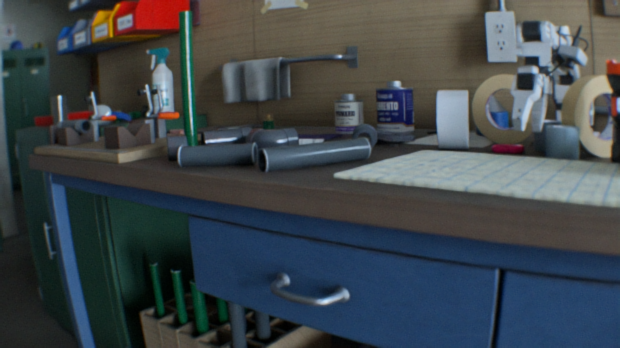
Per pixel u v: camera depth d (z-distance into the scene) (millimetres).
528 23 680
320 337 1264
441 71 1180
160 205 818
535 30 674
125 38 1712
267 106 1543
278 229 658
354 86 1341
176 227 1630
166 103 1629
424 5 1174
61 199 1146
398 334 570
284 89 1433
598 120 960
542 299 455
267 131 847
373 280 581
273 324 1232
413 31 1206
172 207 797
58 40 1889
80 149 974
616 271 400
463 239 500
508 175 560
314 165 718
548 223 414
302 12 1403
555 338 449
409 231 539
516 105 675
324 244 618
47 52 5654
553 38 692
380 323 584
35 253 1895
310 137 1060
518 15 1033
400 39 1233
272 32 1483
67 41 1833
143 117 1812
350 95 1177
